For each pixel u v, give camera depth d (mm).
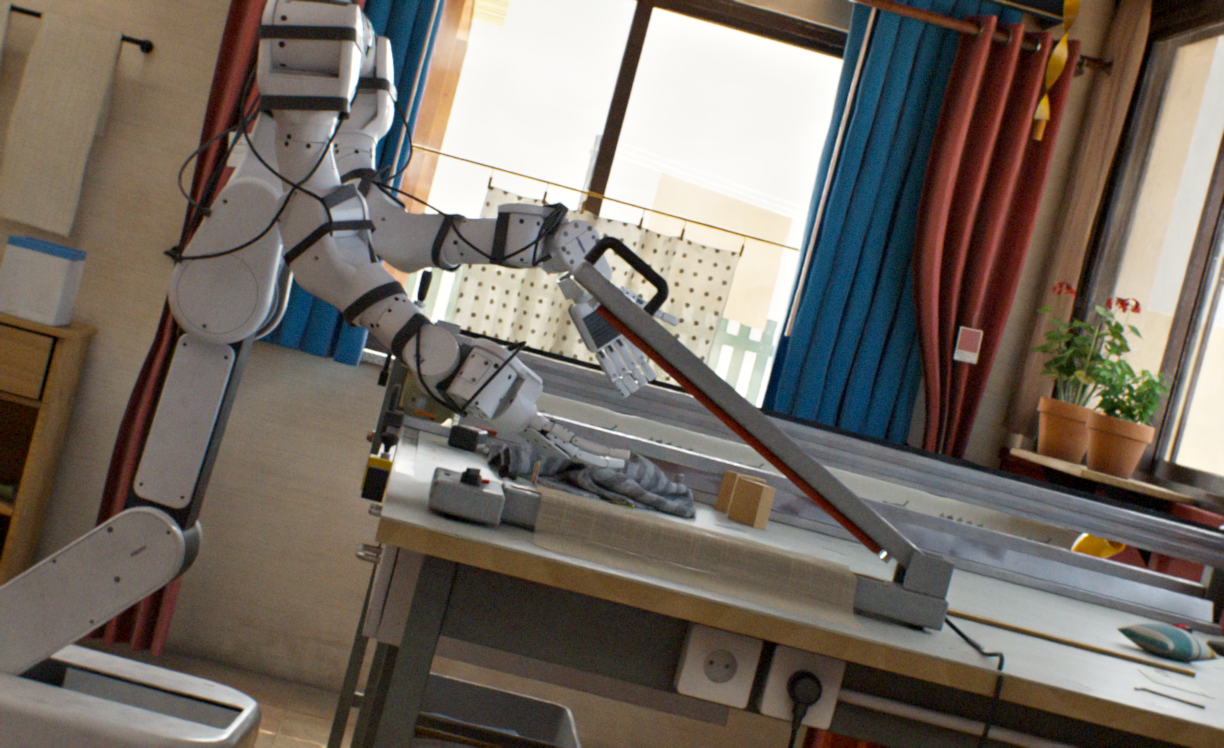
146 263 5881
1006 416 5911
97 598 3491
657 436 4687
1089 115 5866
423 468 3164
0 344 5410
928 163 5807
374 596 2856
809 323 5871
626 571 2550
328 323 5758
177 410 3524
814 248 5966
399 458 3216
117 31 5756
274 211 3462
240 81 5602
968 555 3978
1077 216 5726
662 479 3577
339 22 3298
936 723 2615
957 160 5750
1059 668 2742
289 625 5958
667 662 2611
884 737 2637
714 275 5976
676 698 2893
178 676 3800
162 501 3527
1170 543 4152
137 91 5857
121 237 5872
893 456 4106
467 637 2590
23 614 3490
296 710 5613
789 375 5876
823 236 5864
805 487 2750
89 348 5879
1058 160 6072
